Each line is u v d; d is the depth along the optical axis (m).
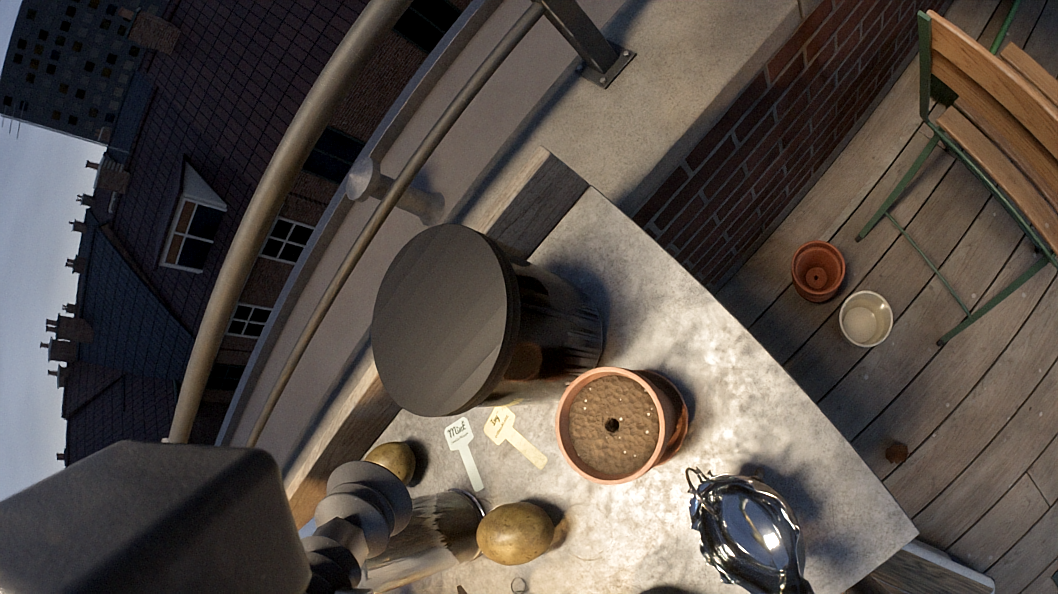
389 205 0.611
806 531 0.304
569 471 0.457
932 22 0.320
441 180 2.038
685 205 0.738
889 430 0.856
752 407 0.357
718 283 1.159
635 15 0.606
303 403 2.550
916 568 0.643
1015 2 0.578
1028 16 0.572
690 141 0.562
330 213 2.502
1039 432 0.579
